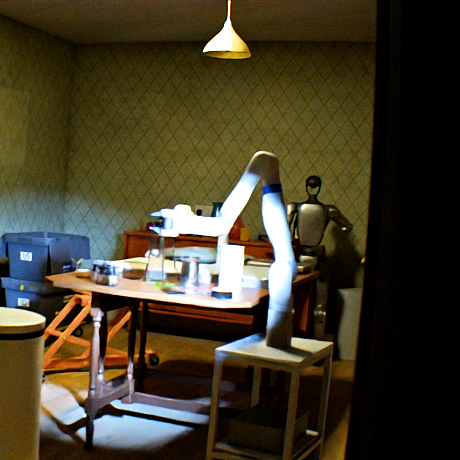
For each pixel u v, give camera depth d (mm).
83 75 6867
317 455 2990
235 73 6272
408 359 1240
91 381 3318
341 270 5853
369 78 5804
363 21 5142
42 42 6390
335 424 3842
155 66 6575
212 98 6350
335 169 5901
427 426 1234
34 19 5939
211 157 6339
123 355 4847
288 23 5441
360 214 5806
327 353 2947
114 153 6713
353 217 5829
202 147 6374
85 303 4694
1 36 5839
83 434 3520
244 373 4938
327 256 5905
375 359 1279
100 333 3794
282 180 6080
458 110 1234
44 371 4685
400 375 1245
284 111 6089
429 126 1240
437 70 1238
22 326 2554
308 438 2922
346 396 4417
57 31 6382
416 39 1252
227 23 3898
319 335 5250
